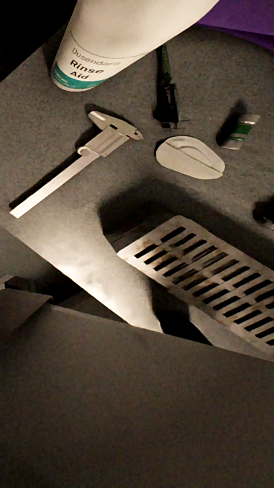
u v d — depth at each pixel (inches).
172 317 8.41
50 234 9.24
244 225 7.67
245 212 7.63
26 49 43.11
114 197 8.53
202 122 7.64
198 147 7.71
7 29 43.54
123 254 7.41
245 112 7.35
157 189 8.17
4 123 9.20
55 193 9.02
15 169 9.29
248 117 6.97
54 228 9.17
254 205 7.55
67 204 8.96
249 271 6.65
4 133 9.24
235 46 7.23
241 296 6.78
